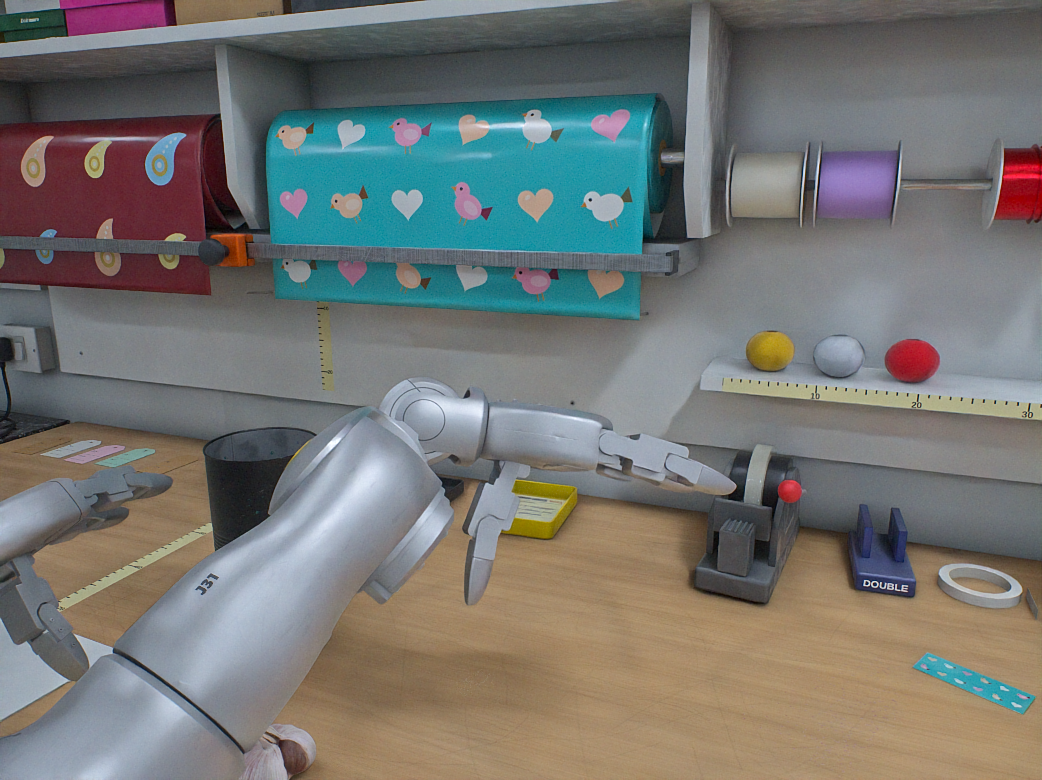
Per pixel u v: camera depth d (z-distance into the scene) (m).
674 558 0.929
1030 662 0.723
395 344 1.165
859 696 0.675
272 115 1.050
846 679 0.698
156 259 1.098
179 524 1.025
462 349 1.125
